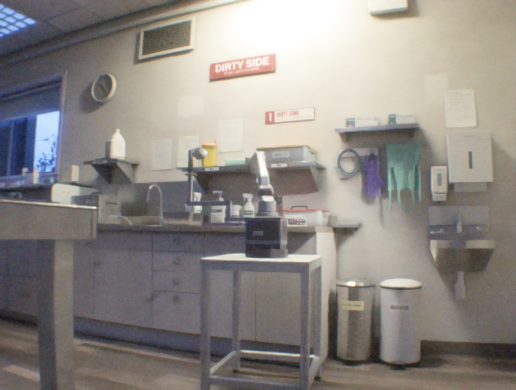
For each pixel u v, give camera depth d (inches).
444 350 111.92
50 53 176.80
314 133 129.67
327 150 127.87
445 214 114.21
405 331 103.79
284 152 120.53
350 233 123.86
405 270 117.49
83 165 163.76
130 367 101.00
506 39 110.29
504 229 108.42
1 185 174.86
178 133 147.76
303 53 132.53
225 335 111.34
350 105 126.06
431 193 116.15
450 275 112.93
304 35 132.77
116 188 156.58
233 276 101.57
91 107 164.31
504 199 108.85
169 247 119.28
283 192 132.19
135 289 122.89
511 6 109.94
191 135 145.72
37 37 174.43
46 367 20.49
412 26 120.38
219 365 88.68
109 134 159.64
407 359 103.36
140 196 151.95
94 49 166.30
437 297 113.81
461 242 99.59
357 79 125.71
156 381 92.06
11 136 189.64
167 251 119.64
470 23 114.18
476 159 107.70
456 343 110.89
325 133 128.40
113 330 128.40
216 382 80.39
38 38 175.52
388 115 116.84
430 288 114.67
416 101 119.00
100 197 136.07
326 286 112.55
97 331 130.84
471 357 108.71
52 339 20.38
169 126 149.38
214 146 133.35
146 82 154.65
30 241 139.28
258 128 136.61
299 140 131.30
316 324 96.19
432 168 112.95
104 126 160.91
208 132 143.31
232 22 142.79
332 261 119.48
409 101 119.73
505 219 108.47
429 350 113.40
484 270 109.70
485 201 110.69
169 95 150.31
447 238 100.80
